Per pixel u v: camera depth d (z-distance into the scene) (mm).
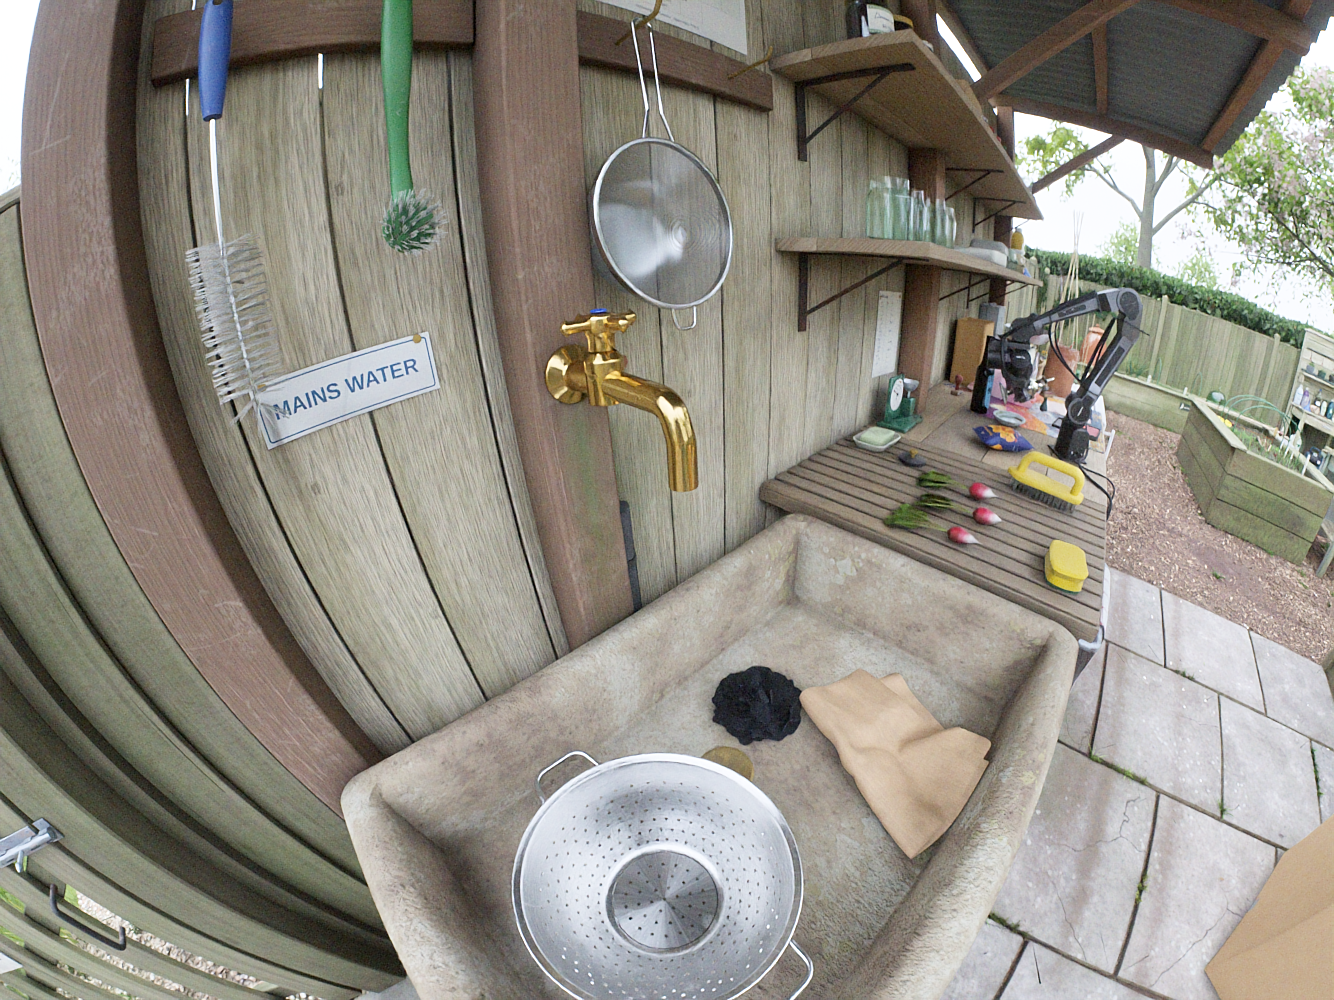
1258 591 1331
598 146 397
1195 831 620
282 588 328
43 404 153
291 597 336
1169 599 1475
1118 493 2397
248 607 255
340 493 351
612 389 343
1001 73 590
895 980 193
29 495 156
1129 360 3865
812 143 613
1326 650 820
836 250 571
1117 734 1014
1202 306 3252
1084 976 455
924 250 482
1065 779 950
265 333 260
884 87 508
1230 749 768
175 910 232
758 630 705
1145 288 3762
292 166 220
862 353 951
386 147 266
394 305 332
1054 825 841
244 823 394
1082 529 626
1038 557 582
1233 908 356
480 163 319
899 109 592
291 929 403
